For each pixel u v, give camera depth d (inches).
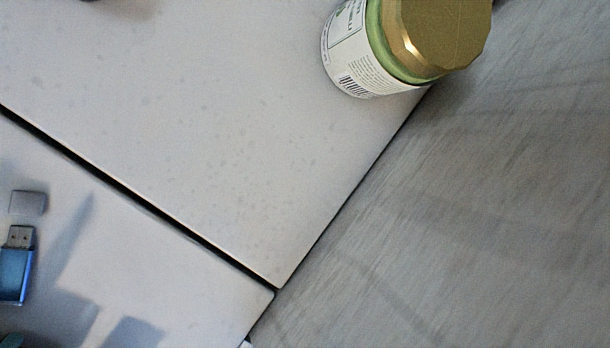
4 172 8.94
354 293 9.17
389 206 10.54
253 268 11.57
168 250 10.55
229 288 11.34
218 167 10.84
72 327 9.83
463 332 6.26
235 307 11.47
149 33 9.81
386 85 9.71
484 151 8.93
